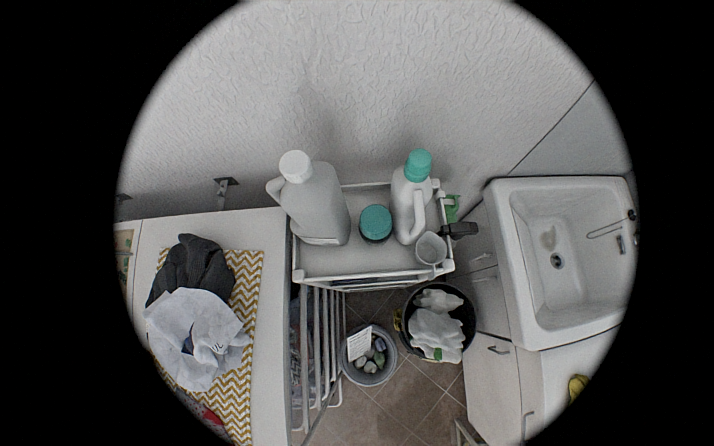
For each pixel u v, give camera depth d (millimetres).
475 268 987
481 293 939
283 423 400
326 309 971
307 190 316
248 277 486
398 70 355
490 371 928
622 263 686
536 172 704
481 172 698
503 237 669
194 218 533
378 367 1141
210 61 296
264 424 398
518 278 623
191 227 525
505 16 264
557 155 609
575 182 719
